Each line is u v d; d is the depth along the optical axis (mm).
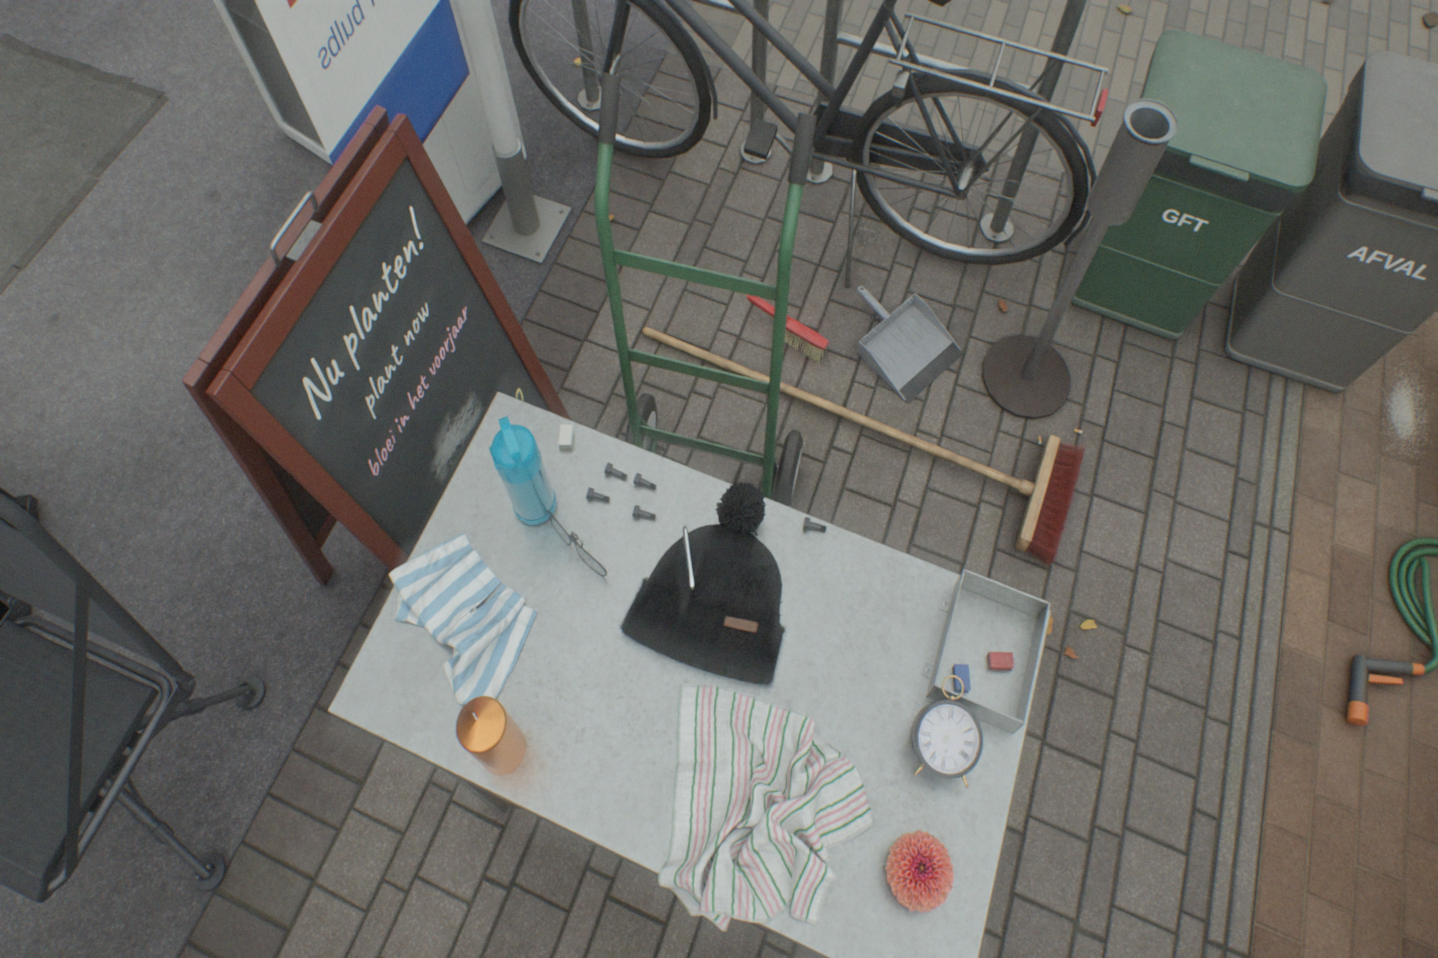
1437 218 1973
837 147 2587
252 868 2038
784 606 1362
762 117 2795
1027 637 1334
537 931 1973
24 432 2531
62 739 1723
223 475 2462
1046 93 2331
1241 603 2258
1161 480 2406
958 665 1304
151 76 3125
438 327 1840
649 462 1470
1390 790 2062
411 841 2056
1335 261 2164
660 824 1233
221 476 2461
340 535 2380
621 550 1405
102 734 1725
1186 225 2251
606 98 1448
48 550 1391
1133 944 1939
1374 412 2481
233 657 2245
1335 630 2223
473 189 2713
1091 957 1931
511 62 3124
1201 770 2090
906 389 2531
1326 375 2462
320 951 1964
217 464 2477
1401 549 2291
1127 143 1810
